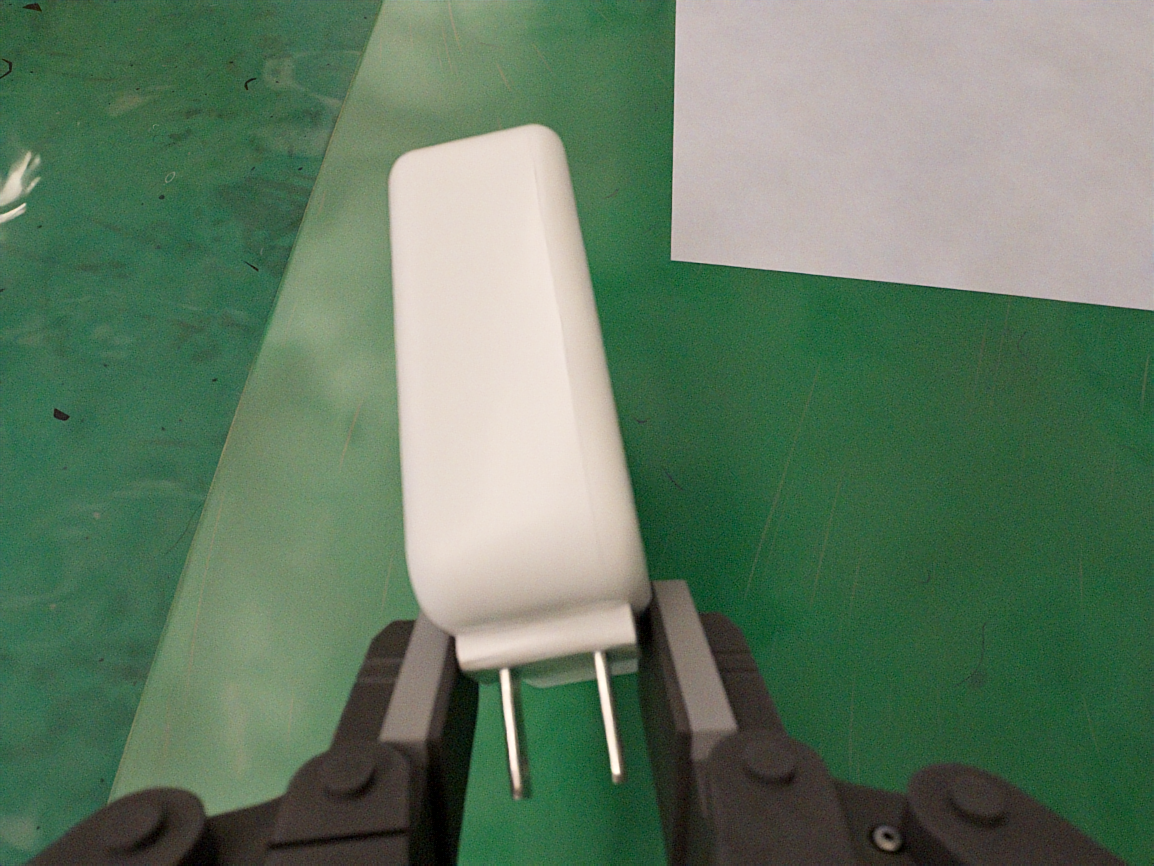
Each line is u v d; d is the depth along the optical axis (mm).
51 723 907
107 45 1409
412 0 313
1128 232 281
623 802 188
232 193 1272
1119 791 196
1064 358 255
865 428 238
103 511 1024
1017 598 217
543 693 198
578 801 188
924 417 241
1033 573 221
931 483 231
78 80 1366
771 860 63
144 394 1102
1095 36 331
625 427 233
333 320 243
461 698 98
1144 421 246
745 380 243
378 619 204
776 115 295
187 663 196
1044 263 272
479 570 87
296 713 193
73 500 1028
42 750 893
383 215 263
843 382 245
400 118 283
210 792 184
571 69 300
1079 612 216
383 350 240
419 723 82
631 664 138
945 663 208
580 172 277
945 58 317
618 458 92
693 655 94
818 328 253
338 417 229
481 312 101
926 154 292
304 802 70
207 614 202
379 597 207
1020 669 208
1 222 1220
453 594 88
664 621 102
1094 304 265
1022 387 248
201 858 66
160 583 987
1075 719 203
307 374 234
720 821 67
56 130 1311
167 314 1163
